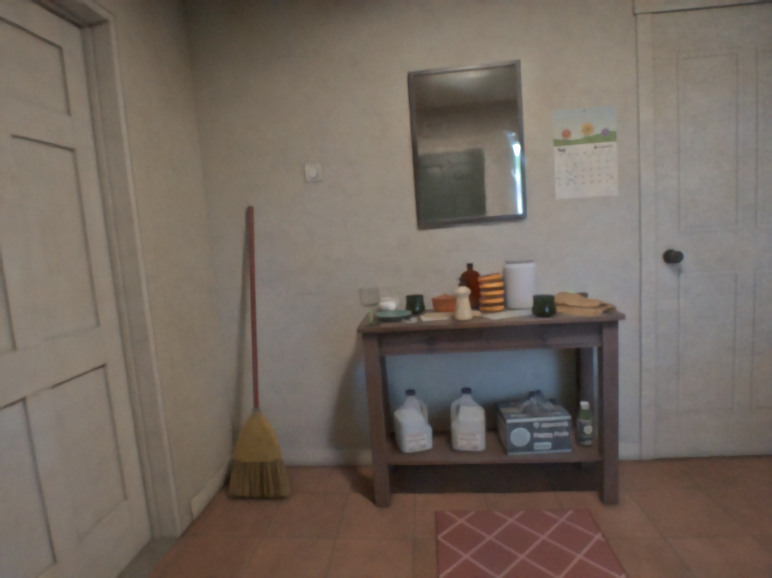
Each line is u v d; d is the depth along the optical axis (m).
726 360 1.958
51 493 1.296
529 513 1.731
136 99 1.654
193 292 1.992
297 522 1.797
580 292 1.974
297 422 2.241
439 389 2.135
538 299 1.690
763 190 1.855
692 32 1.813
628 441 2.061
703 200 1.889
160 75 1.822
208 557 1.622
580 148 1.925
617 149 1.912
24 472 1.227
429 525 1.718
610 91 1.886
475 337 1.748
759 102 1.812
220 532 1.765
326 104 2.032
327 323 2.159
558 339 1.711
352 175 2.058
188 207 1.992
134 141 1.630
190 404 1.906
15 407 1.216
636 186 1.921
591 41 1.871
